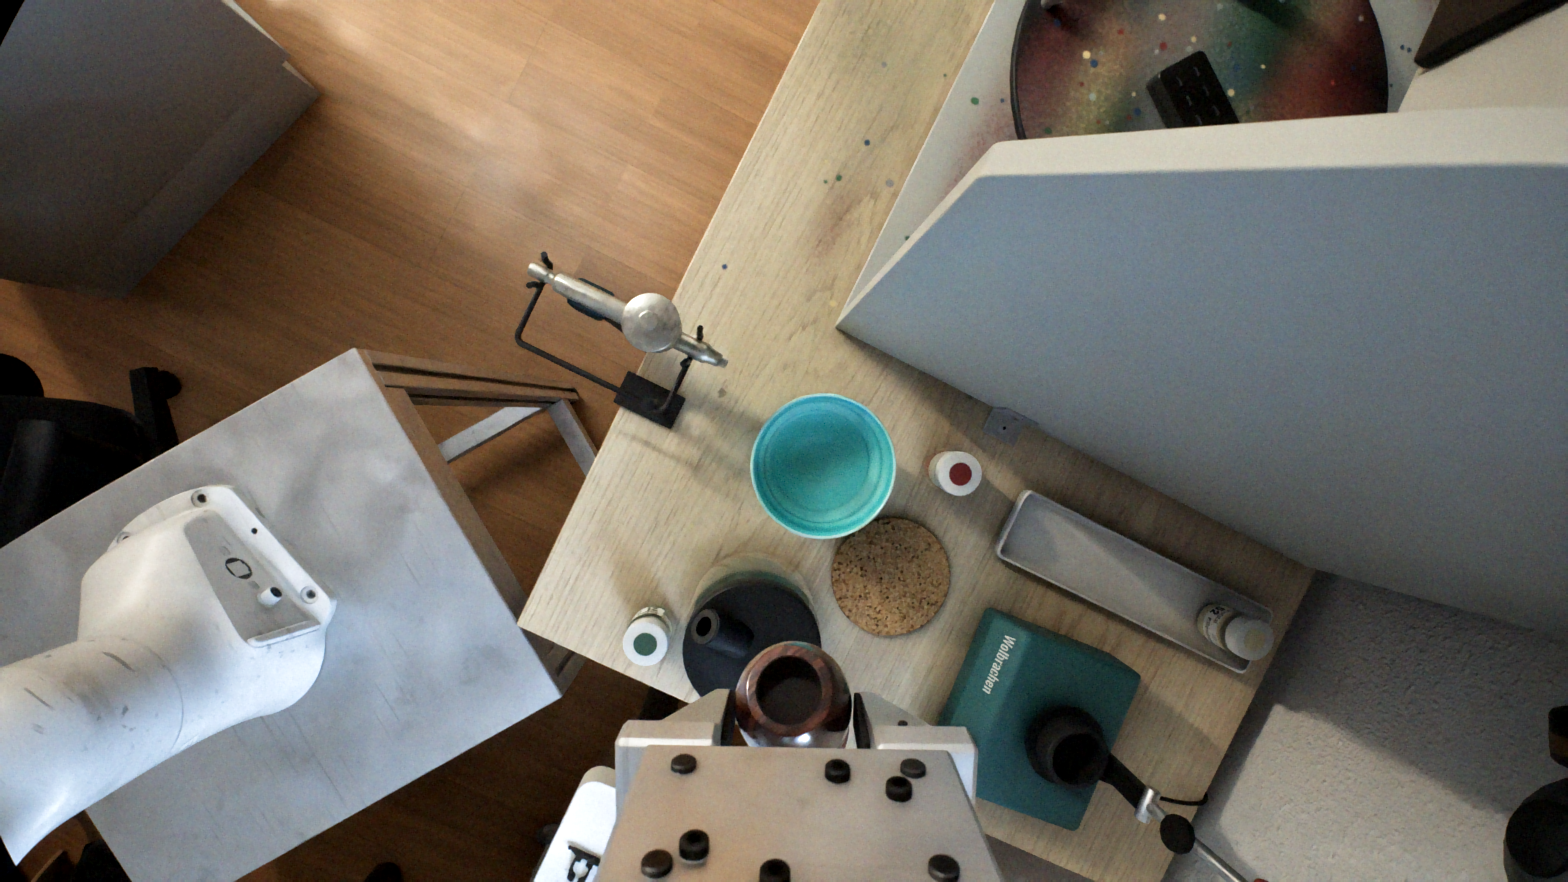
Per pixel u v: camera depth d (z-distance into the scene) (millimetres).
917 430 552
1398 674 512
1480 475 227
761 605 450
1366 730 516
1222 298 195
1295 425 266
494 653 633
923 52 539
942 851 132
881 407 549
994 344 364
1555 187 106
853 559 546
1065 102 509
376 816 1383
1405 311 159
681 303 535
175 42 1026
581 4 1342
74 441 747
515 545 1379
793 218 538
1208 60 497
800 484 536
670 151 1366
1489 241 125
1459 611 492
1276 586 578
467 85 1334
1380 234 137
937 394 551
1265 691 613
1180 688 577
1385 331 171
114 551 544
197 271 1314
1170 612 570
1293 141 133
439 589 627
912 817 142
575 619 540
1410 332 166
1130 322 245
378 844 1385
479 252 1349
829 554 551
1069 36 507
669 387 537
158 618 504
